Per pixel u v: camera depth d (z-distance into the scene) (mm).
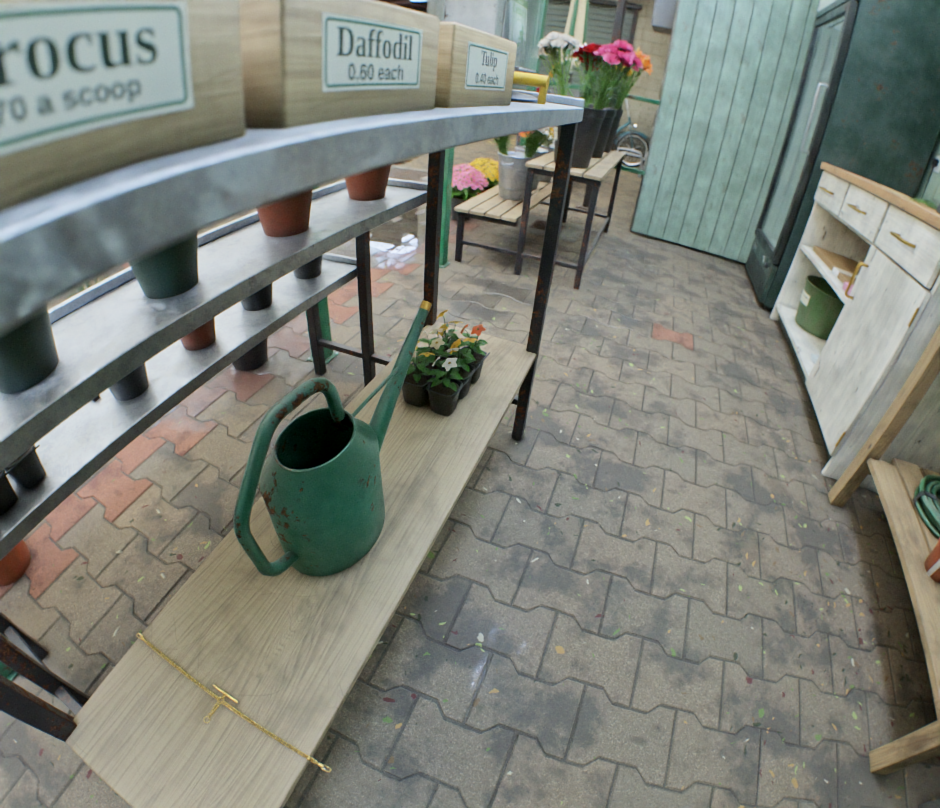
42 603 752
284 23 193
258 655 533
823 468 1388
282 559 584
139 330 482
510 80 521
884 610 950
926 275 938
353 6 232
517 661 855
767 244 2398
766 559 1086
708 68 2376
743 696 798
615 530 1140
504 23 605
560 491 1230
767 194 2567
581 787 664
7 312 99
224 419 1310
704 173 2785
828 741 701
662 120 2685
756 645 892
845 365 1344
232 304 595
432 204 1039
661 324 2081
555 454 1341
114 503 1007
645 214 3105
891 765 588
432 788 649
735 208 2835
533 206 2393
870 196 1309
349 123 252
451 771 676
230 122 192
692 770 682
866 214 1332
